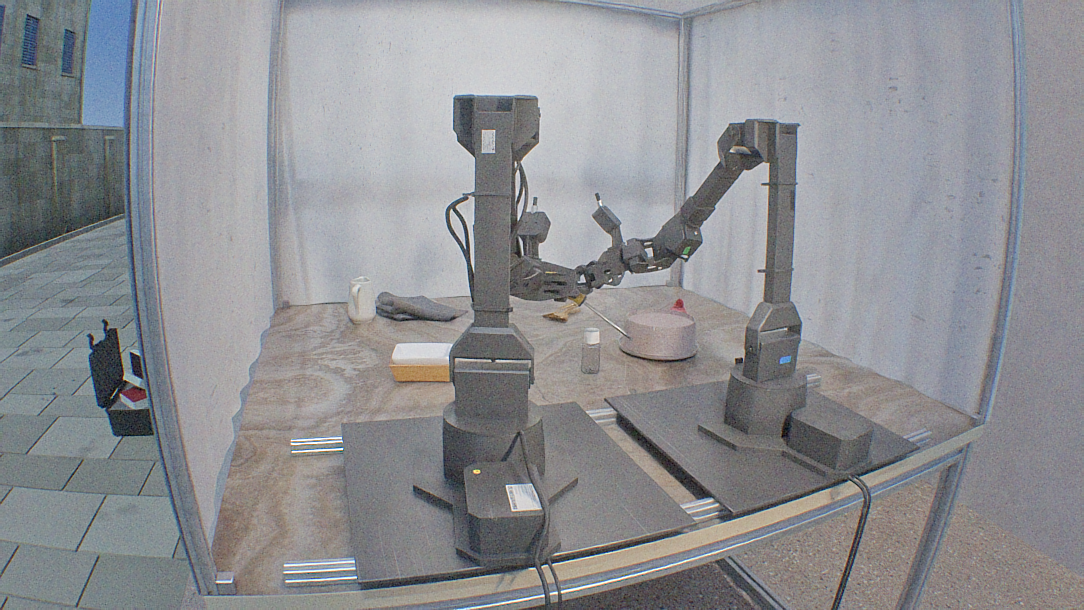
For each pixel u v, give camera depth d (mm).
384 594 568
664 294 1895
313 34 1509
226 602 510
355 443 824
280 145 1546
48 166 8851
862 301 1246
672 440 870
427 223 1724
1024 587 1514
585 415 955
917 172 1078
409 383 1129
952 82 957
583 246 1893
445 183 1722
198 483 602
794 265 1474
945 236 1018
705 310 1715
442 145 1696
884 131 1151
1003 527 1904
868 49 1166
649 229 1974
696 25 1807
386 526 635
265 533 629
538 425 736
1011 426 1934
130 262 431
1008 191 840
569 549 613
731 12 1634
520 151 759
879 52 1128
